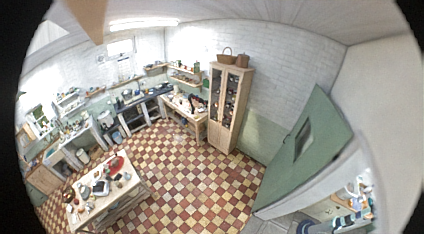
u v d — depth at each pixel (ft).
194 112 7.686
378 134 0.709
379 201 0.317
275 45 4.158
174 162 7.472
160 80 10.332
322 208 3.902
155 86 9.572
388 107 0.574
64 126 3.649
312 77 3.848
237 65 4.991
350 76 1.991
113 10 1.424
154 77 9.622
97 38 2.160
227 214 5.286
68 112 3.586
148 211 4.588
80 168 4.507
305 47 3.432
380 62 0.714
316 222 4.450
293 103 4.932
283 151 5.408
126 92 7.652
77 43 2.549
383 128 0.631
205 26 5.584
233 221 4.983
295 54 3.843
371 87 1.025
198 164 7.651
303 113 4.415
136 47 6.763
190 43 6.919
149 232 3.685
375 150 0.691
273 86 5.186
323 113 2.575
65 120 3.671
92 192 2.389
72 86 3.608
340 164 1.564
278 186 3.788
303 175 2.446
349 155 1.393
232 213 5.348
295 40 3.540
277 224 4.783
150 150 7.853
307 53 3.508
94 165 5.409
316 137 2.595
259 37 4.376
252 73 5.385
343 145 1.436
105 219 2.904
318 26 2.135
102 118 5.795
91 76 4.734
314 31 2.787
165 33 7.897
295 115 5.109
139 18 3.203
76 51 2.880
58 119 3.066
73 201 1.602
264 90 5.588
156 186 5.894
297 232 4.136
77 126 4.489
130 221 3.774
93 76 4.879
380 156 0.568
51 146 2.455
